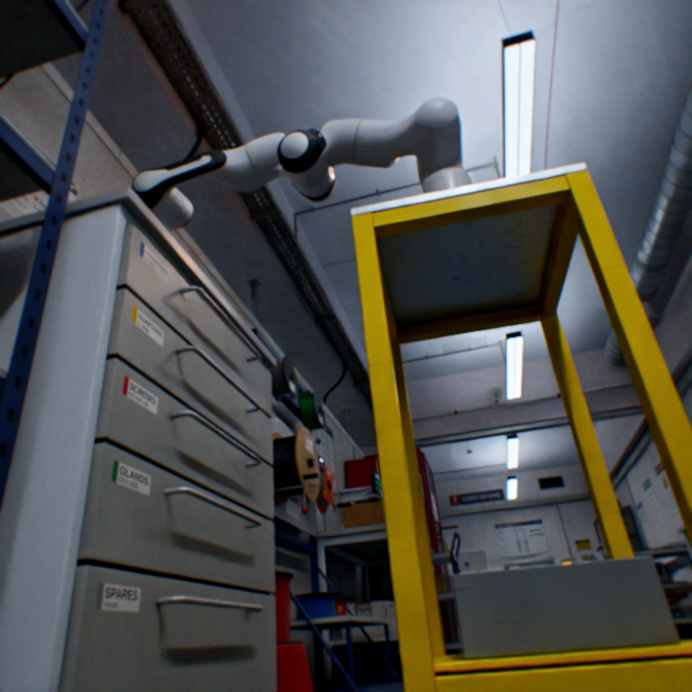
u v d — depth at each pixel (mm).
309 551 3329
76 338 896
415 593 687
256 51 3100
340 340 4585
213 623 1021
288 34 3028
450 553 4660
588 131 3759
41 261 888
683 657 769
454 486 11705
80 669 689
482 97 3465
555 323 1261
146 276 1026
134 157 2687
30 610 704
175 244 1158
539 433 9363
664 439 710
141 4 2123
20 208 1624
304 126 3565
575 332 6281
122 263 981
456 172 1213
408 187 4054
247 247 3337
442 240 1069
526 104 2727
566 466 11286
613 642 680
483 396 6816
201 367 1175
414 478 1166
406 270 1147
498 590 732
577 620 698
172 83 2465
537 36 3136
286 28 2998
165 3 2147
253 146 1412
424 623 670
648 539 8022
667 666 604
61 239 1018
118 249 982
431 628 1032
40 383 873
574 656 638
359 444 6714
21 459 815
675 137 3607
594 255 857
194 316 1189
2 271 1023
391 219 969
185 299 1163
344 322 5443
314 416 3552
